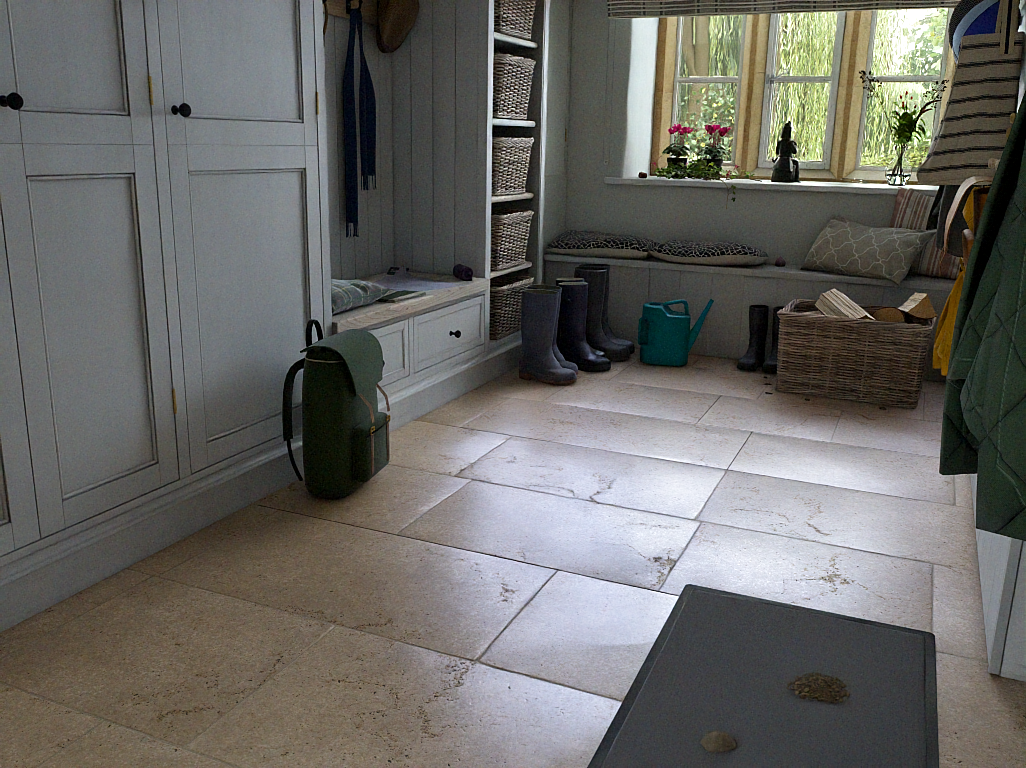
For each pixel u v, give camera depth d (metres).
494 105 3.830
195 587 2.117
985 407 0.639
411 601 2.072
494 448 3.116
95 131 1.992
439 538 2.402
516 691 1.742
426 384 3.481
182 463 2.358
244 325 2.525
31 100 1.854
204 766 1.517
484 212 3.793
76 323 2.019
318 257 2.781
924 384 4.085
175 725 1.621
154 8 2.096
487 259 3.856
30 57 1.840
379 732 1.613
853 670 1.824
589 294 4.351
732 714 1.674
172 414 2.306
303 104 2.627
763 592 2.149
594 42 4.697
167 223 2.211
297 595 2.088
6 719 1.627
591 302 4.362
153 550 2.278
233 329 2.487
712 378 4.110
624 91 4.691
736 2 4.309
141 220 2.139
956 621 2.036
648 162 5.164
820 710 1.693
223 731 1.607
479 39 3.634
